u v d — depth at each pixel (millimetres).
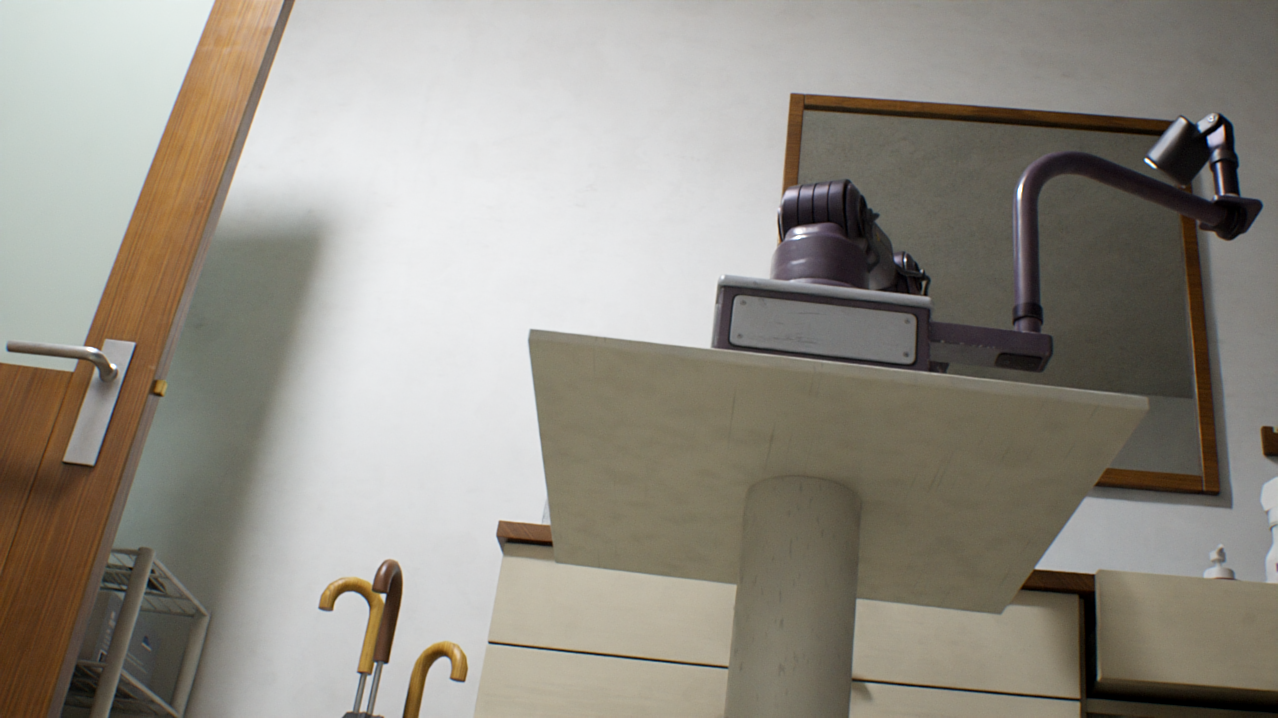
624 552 1488
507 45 2718
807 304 1312
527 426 2290
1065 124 2531
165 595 2058
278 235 2515
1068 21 2676
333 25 2774
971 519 1305
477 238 2487
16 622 1595
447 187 2549
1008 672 1675
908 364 1284
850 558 1250
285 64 2727
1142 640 1593
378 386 2344
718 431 1209
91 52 2055
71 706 2085
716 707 1674
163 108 2002
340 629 2129
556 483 1351
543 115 2622
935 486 1252
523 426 2291
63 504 1672
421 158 2586
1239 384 2257
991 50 2647
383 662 1876
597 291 2416
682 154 2557
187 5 2104
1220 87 2575
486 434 2287
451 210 2522
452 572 2167
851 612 1232
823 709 1166
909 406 1127
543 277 2437
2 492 1678
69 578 1624
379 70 2704
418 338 2388
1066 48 2641
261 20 2068
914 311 1313
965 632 1704
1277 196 2443
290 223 2527
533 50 2707
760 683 1178
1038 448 1163
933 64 2636
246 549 2205
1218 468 2165
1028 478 1215
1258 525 2130
